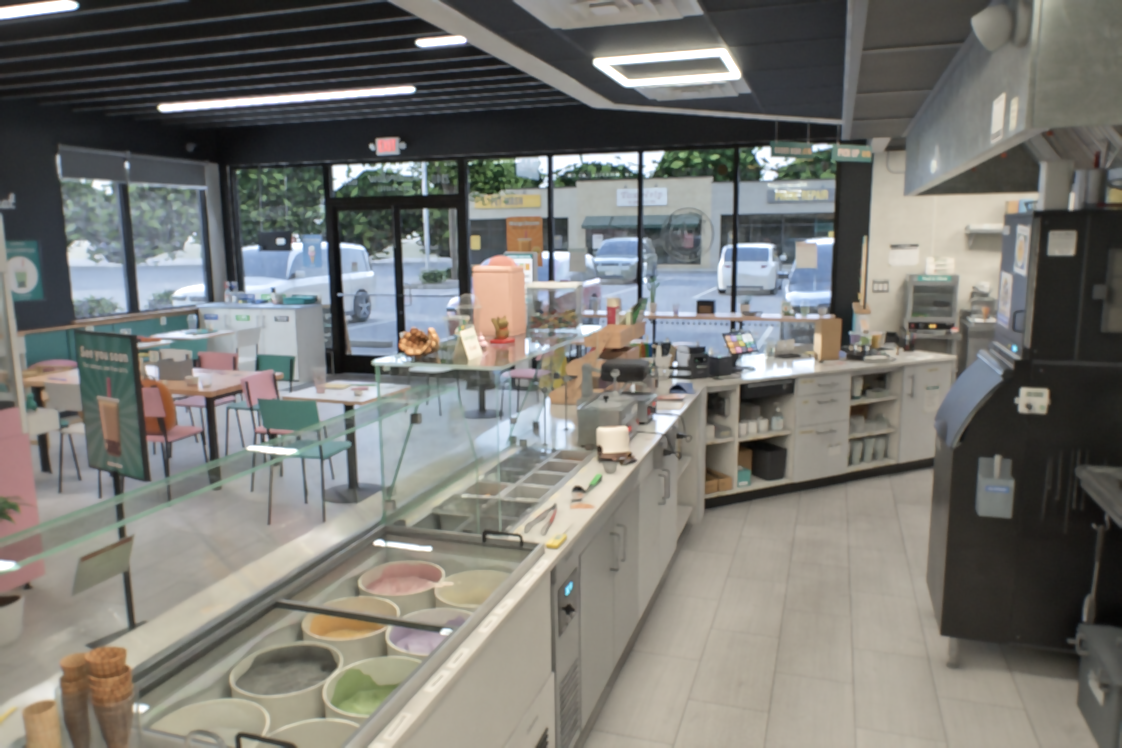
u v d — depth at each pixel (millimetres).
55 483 6112
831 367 5675
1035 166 4922
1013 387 3109
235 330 10492
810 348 6410
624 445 3341
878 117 4292
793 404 5522
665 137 9038
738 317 8640
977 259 8257
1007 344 3337
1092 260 2961
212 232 10907
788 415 5575
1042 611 3203
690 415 4985
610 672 3141
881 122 4487
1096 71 1774
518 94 8503
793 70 4189
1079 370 3030
